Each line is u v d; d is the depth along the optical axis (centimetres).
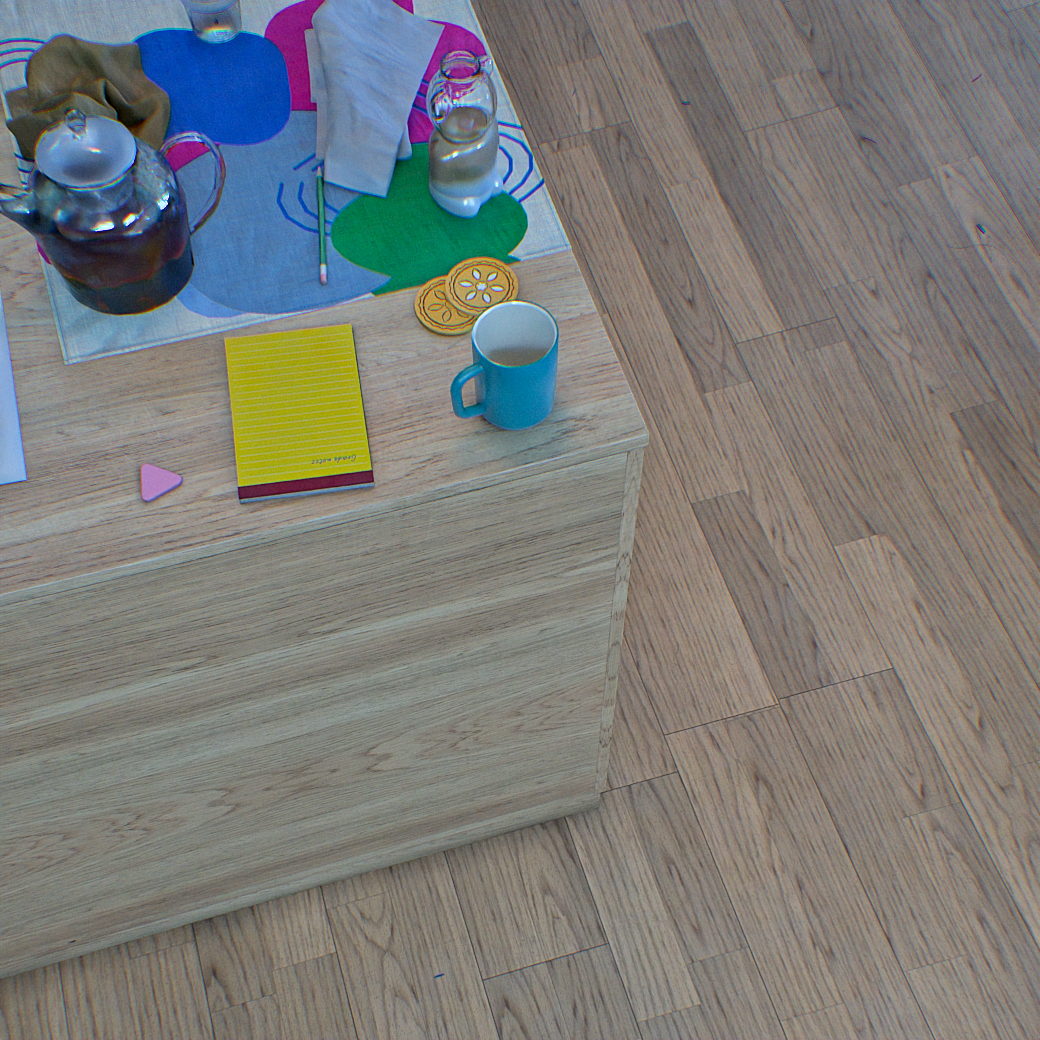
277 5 171.8
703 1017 206.4
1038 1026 205.2
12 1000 210.4
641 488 250.2
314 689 165.7
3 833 173.8
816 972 209.2
